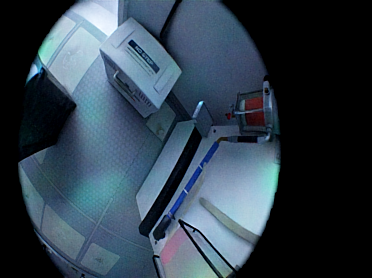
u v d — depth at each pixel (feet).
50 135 1.487
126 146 2.370
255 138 0.563
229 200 0.750
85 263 2.179
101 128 2.159
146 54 1.309
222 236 0.624
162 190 1.628
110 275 2.501
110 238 2.414
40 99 0.801
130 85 1.458
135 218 2.596
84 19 1.637
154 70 1.368
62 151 1.889
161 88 1.412
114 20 1.919
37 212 1.592
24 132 0.647
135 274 2.817
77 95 1.906
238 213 0.603
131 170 2.454
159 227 1.143
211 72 1.194
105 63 1.442
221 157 1.088
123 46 1.197
